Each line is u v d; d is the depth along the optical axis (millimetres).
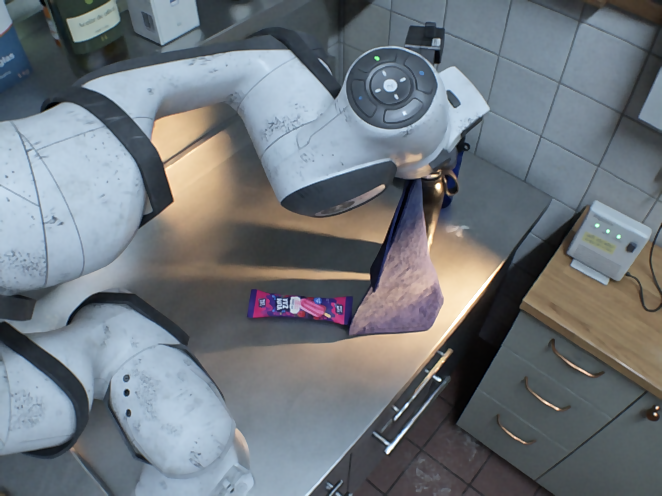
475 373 1890
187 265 1091
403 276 903
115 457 841
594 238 1006
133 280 1068
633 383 978
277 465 837
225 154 1273
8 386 389
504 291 1606
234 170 1264
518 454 1503
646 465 1101
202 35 720
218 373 940
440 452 1713
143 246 1123
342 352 966
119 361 533
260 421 885
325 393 916
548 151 1180
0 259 269
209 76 415
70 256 300
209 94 437
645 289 1038
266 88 450
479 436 1606
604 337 971
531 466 1495
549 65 1042
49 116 306
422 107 393
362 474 1404
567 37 973
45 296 1043
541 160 1210
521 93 1135
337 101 411
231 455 758
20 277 285
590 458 1248
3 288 285
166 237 1137
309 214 473
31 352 420
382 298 936
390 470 1679
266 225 1156
